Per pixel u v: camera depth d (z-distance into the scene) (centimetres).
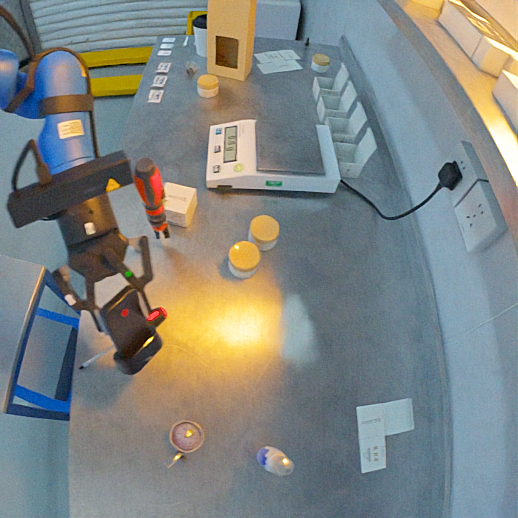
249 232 69.5
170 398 55.6
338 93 91.3
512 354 38.2
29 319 67.6
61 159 36.4
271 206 75.7
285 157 72.5
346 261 70.2
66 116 36.1
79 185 28.4
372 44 88.8
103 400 54.3
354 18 100.2
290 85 97.9
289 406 56.0
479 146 25.9
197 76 97.8
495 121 25.0
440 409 52.0
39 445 106.9
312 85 98.9
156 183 50.3
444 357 57.1
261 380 58.1
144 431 52.4
